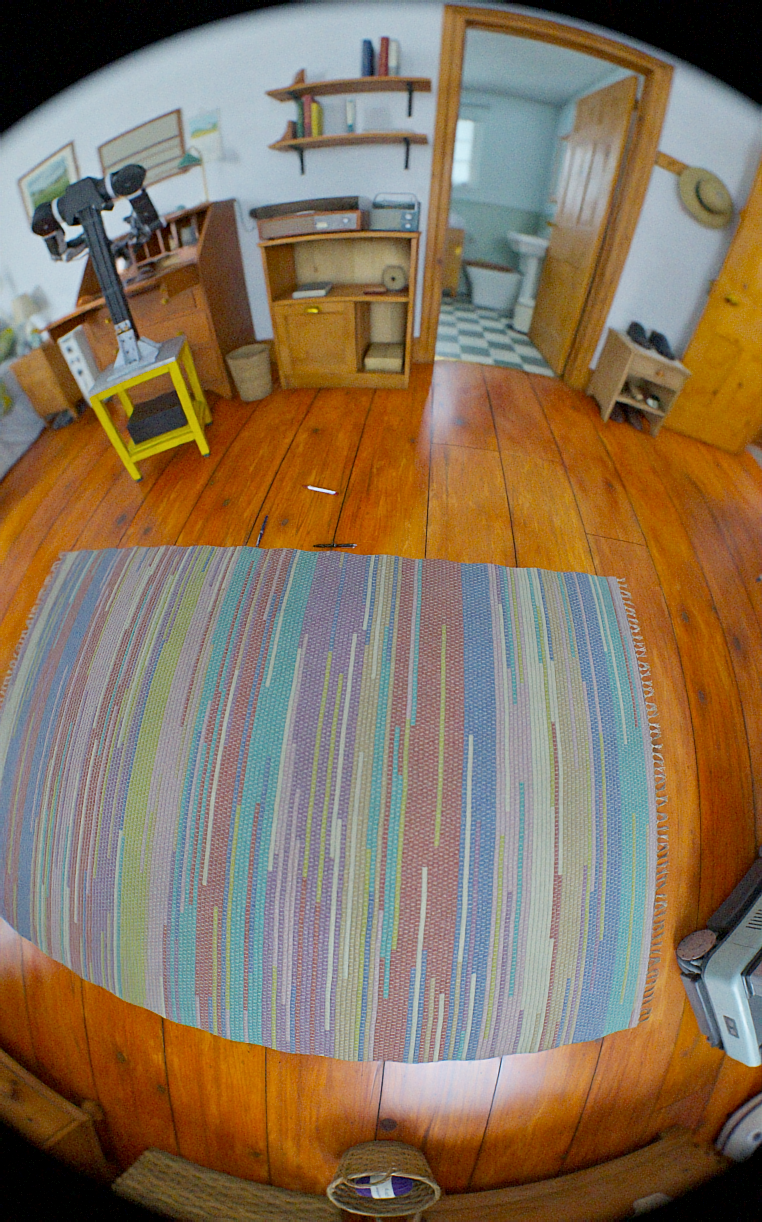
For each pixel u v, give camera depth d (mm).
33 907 491
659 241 802
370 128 553
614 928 596
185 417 1151
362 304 1243
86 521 1135
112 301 657
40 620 913
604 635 965
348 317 1211
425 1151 266
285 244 1021
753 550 1222
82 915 526
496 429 1419
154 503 1167
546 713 857
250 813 722
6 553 1066
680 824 713
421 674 895
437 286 1313
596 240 976
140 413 1083
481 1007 519
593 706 866
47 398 1348
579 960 564
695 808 730
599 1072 377
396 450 1306
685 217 621
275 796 745
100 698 814
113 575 1005
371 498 1175
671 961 527
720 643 975
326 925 615
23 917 463
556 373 1777
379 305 1415
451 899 653
